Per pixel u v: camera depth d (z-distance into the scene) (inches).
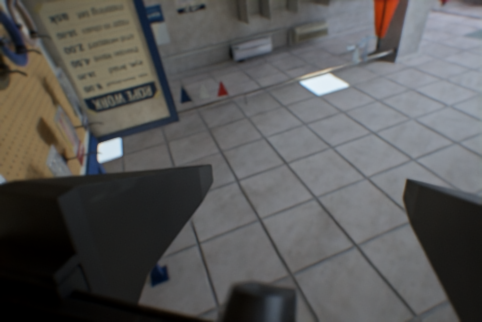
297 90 174.90
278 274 83.76
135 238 3.77
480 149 113.93
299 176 115.14
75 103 43.48
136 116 61.70
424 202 3.92
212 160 130.71
